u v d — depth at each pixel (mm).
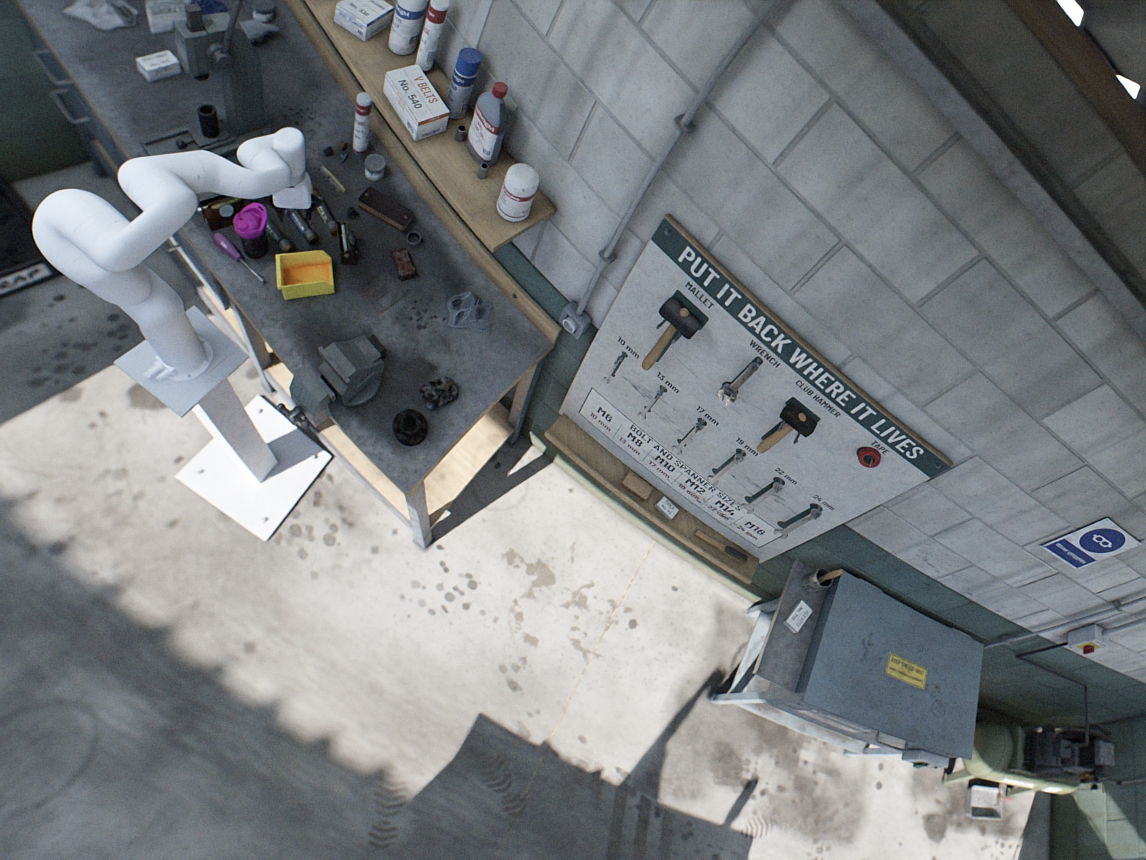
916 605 1988
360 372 686
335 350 631
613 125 984
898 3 869
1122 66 840
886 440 1409
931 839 1916
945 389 1332
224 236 452
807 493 1573
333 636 647
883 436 1401
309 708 479
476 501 1350
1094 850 2174
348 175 830
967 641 2049
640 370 1342
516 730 997
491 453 1391
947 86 894
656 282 1175
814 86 948
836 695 1451
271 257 572
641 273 1163
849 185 1053
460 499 1294
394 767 591
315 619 622
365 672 679
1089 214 1072
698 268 1147
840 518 1633
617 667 1468
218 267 436
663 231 1098
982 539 1679
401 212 954
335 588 725
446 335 1010
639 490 1580
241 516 536
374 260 861
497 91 839
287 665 485
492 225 904
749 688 1740
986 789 2353
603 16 854
